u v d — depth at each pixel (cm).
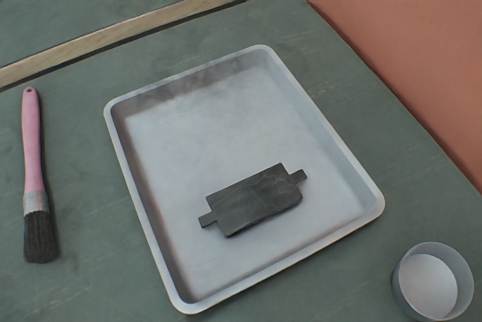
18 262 34.3
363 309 32.2
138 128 43.1
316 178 39.4
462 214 37.0
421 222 36.7
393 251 35.1
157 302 32.6
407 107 46.8
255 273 31.3
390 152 41.3
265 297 32.9
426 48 39.6
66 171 40.2
